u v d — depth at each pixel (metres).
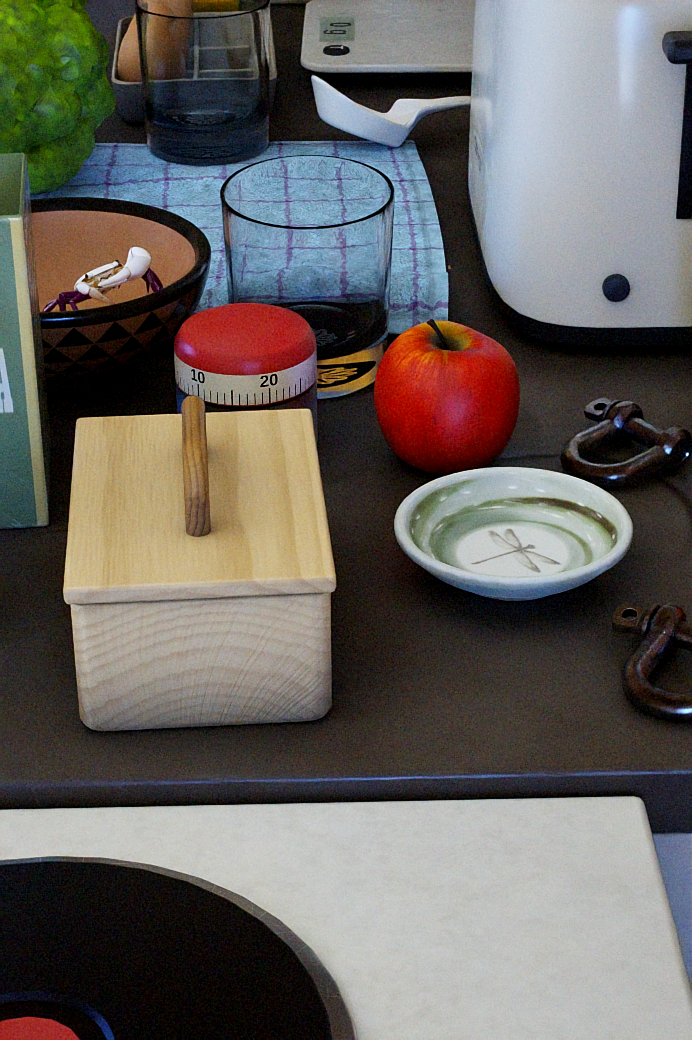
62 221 1.048
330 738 0.748
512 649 0.799
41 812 0.724
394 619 0.818
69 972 0.640
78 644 0.733
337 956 0.657
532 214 1.009
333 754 0.739
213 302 1.054
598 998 0.640
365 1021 0.632
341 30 1.474
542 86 0.979
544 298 1.022
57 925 0.659
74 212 1.048
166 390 1.002
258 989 0.632
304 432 0.821
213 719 0.750
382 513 0.894
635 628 0.793
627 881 0.689
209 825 0.717
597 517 0.857
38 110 1.168
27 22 1.155
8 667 0.790
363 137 1.271
